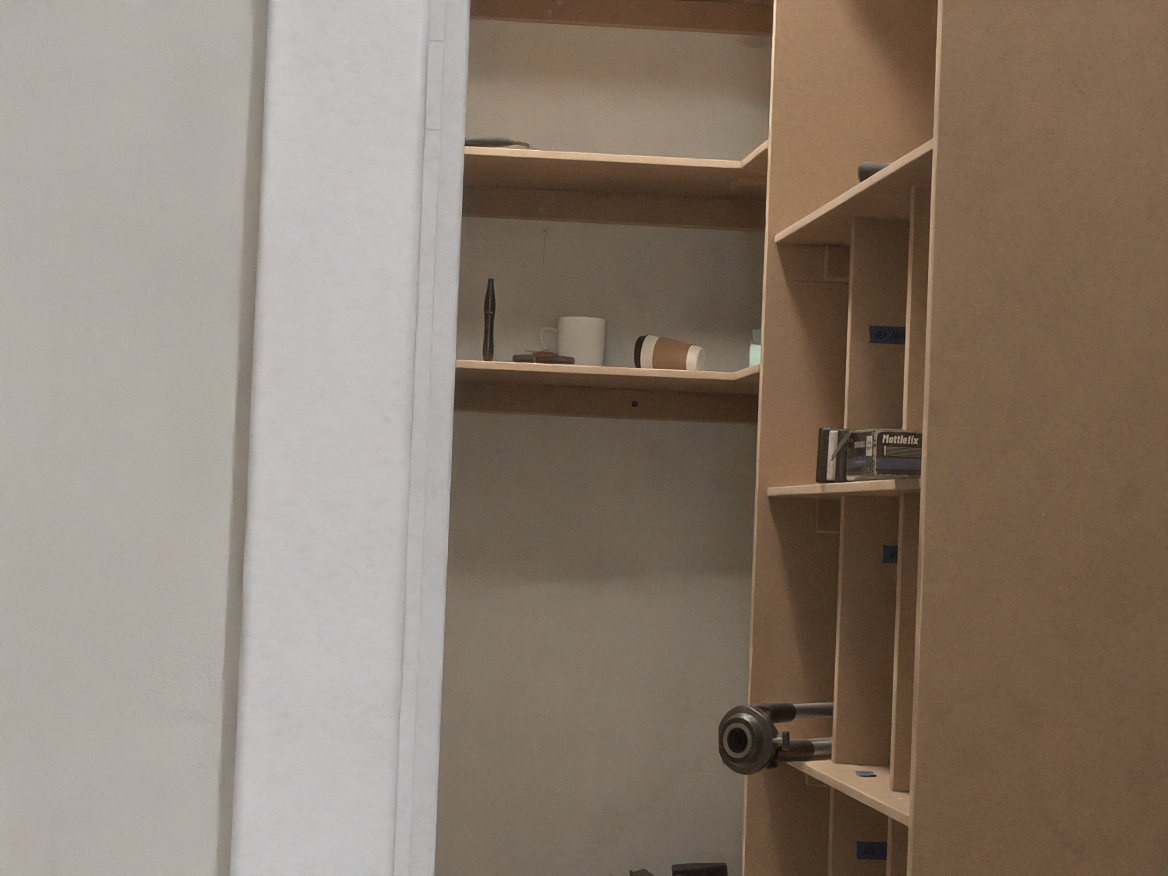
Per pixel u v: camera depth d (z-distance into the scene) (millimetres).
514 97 4764
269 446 961
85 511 968
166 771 968
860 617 3716
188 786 969
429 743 1023
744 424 4785
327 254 965
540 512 4747
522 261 4757
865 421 3725
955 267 2974
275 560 960
